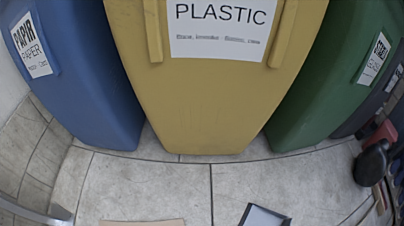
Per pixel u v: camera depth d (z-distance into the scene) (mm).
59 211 270
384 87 240
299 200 412
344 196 340
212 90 298
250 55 230
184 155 615
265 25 185
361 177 329
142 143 649
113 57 367
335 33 205
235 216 405
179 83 285
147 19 175
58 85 257
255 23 185
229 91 299
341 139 627
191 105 336
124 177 504
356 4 106
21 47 133
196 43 218
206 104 332
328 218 291
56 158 434
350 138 618
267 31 192
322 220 297
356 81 214
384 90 242
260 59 235
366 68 192
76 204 342
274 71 253
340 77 231
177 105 337
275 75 260
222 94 306
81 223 282
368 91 266
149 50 212
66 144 535
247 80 274
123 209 394
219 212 421
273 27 186
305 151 604
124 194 445
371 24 100
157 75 269
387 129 293
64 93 282
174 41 215
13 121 191
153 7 162
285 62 234
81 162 512
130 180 499
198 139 470
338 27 188
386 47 116
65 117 375
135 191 464
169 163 580
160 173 541
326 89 280
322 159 548
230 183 515
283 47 199
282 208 402
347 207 283
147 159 589
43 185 285
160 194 469
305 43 197
